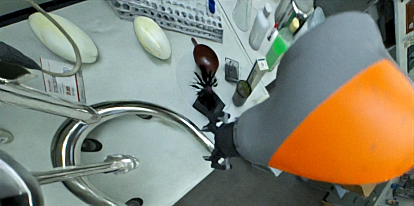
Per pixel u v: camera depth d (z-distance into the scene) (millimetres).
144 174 511
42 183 160
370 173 83
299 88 88
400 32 1324
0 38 323
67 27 319
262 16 490
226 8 546
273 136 114
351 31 81
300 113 89
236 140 162
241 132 150
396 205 1993
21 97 220
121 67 430
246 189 1736
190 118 553
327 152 88
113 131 448
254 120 134
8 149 355
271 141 119
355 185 1164
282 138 107
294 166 117
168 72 491
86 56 363
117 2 394
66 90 371
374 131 72
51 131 385
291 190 2175
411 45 1483
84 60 367
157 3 396
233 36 578
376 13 1435
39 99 242
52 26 305
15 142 359
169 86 500
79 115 317
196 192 1425
